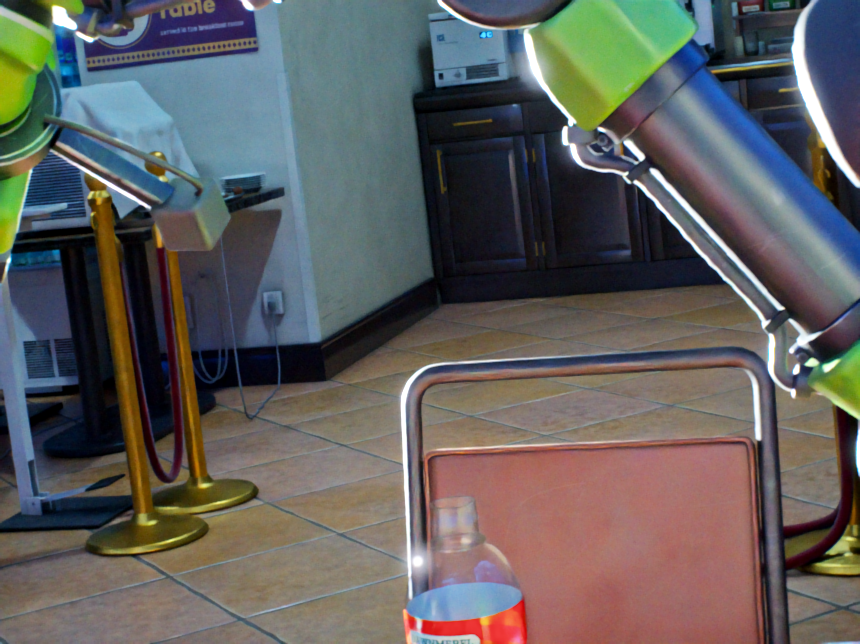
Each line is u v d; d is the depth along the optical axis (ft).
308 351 21.657
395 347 23.471
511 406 18.980
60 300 22.486
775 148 2.141
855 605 11.594
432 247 26.567
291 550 14.441
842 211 24.759
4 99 2.372
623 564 5.312
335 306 22.337
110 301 14.977
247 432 19.215
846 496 12.371
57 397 22.726
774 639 5.171
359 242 23.390
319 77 22.357
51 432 20.489
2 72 2.316
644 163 2.157
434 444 17.602
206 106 21.539
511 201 26.008
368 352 23.226
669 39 2.093
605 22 2.082
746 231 2.127
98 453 18.887
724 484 5.239
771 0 25.858
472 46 26.117
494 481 5.450
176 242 2.546
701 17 25.305
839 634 11.107
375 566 13.723
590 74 2.096
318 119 22.216
